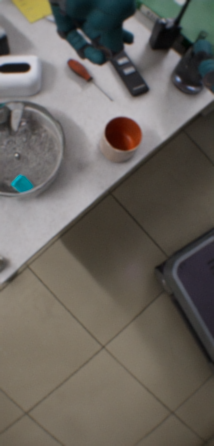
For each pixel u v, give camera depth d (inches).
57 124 27.84
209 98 33.22
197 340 55.60
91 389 56.76
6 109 27.36
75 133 30.89
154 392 58.13
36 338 56.59
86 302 58.42
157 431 57.31
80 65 30.67
